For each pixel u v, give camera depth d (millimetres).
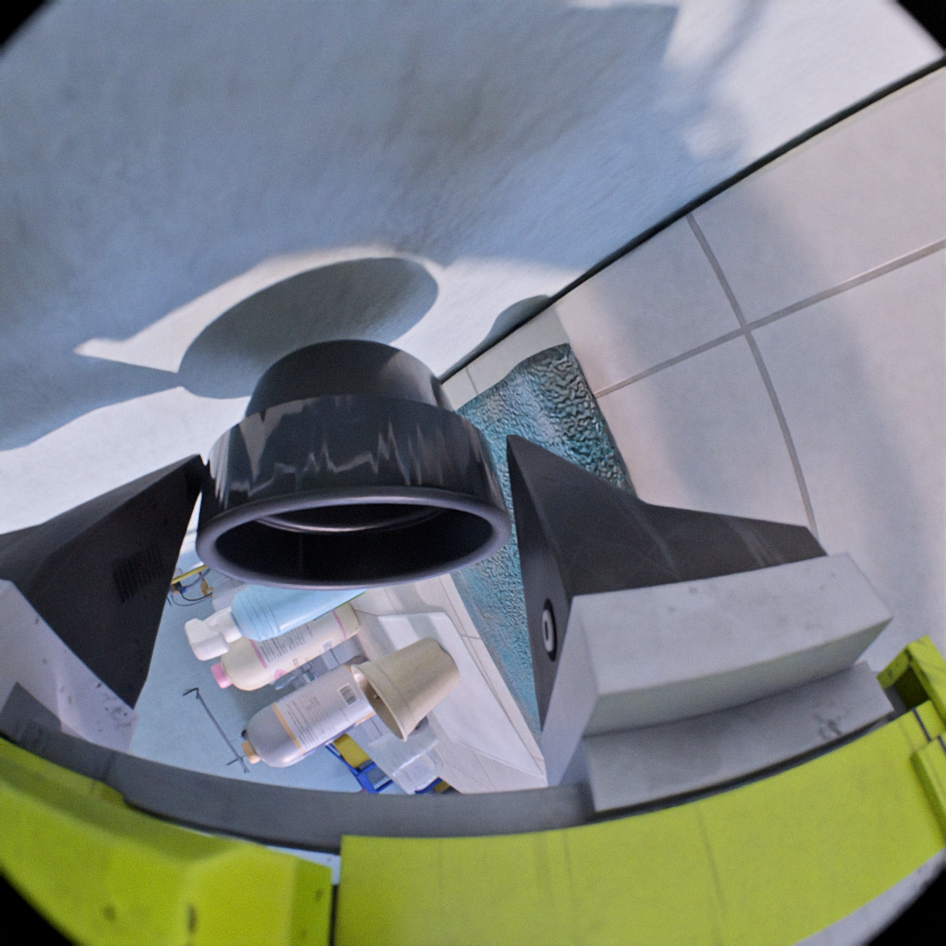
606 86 59
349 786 3172
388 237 88
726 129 84
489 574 295
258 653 554
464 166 73
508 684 345
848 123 77
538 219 109
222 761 2700
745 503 154
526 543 76
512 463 92
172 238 55
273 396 94
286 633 586
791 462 134
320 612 475
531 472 77
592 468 179
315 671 1212
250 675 540
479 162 73
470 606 343
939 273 75
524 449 90
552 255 141
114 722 56
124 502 70
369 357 102
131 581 70
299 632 594
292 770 2972
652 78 59
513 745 397
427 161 67
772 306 122
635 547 51
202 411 133
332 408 83
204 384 114
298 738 603
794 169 97
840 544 126
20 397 63
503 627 306
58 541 54
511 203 94
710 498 165
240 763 2548
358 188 67
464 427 98
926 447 94
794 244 108
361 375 96
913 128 62
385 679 380
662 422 172
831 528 128
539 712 65
